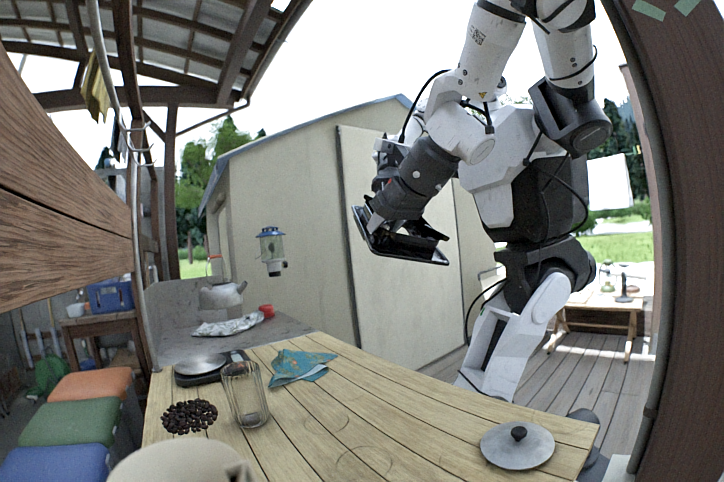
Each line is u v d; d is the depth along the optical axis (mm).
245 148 1354
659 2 145
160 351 710
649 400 233
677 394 176
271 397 491
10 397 749
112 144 685
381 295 1849
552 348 1944
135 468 96
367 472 290
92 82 414
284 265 1081
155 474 105
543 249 602
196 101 2414
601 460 649
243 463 118
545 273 603
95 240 482
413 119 1002
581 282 653
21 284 163
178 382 501
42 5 806
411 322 2008
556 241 627
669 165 217
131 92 831
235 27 1956
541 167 533
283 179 1497
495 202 621
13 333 1048
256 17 1496
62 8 998
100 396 660
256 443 345
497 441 300
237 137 14827
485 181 623
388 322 1872
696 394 157
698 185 166
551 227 573
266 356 709
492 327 686
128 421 729
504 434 311
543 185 542
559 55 315
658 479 166
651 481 173
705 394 149
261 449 332
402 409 435
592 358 1668
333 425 400
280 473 285
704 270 165
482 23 278
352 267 1724
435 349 2153
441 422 384
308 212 1583
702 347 161
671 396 181
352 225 1741
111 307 1024
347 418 419
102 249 534
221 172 1559
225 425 384
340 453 330
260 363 660
